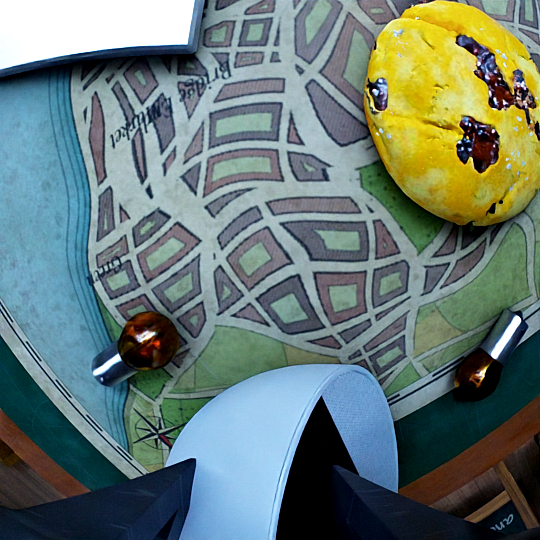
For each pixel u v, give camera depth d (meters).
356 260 0.139
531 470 1.113
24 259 0.138
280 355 0.152
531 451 1.060
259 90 0.119
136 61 0.113
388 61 0.100
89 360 0.154
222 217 0.133
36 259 0.138
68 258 0.138
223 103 0.120
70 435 0.173
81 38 0.099
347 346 0.151
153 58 0.113
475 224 0.118
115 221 0.133
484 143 0.096
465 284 0.143
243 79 0.117
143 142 0.124
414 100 0.100
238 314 0.146
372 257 0.139
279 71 0.116
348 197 0.131
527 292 0.145
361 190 0.130
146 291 0.143
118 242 0.136
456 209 0.112
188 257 0.138
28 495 1.156
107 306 0.145
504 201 0.109
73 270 0.140
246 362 0.153
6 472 1.107
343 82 0.118
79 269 0.139
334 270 0.140
